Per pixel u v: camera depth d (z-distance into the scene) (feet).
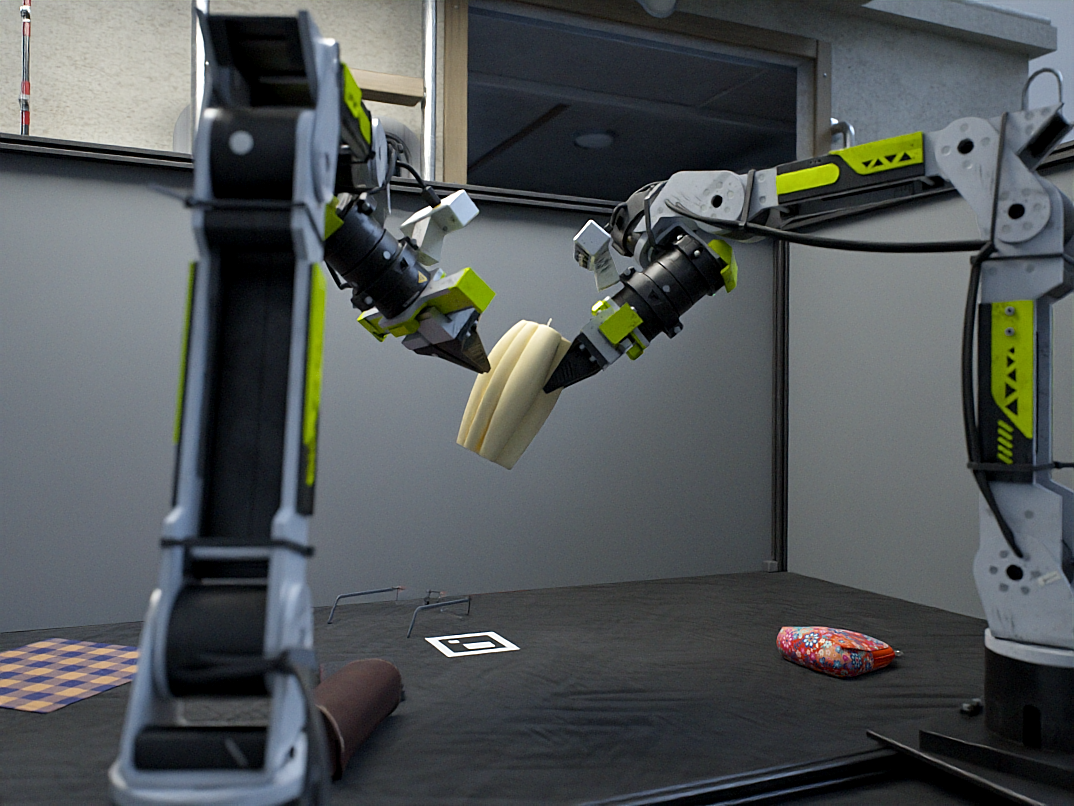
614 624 3.901
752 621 3.976
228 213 1.599
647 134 10.338
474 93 9.027
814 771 2.184
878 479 4.595
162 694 1.451
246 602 1.463
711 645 3.569
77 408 3.785
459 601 3.930
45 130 4.976
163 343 3.921
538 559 4.638
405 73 5.763
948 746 2.203
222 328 1.693
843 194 2.699
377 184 2.490
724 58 7.118
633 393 4.868
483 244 4.522
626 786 2.236
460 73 5.857
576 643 3.583
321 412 4.194
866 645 3.233
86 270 3.800
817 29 7.037
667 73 8.446
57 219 3.757
